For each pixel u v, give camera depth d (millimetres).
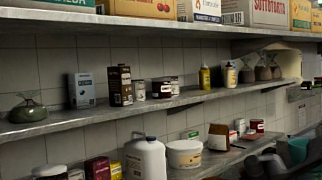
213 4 1925
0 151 1400
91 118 1359
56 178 1399
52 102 1574
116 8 1380
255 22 2161
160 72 2131
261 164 1763
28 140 1490
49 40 1556
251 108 3060
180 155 1970
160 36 2001
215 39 2596
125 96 1607
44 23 1112
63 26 1228
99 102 1745
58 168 1374
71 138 1654
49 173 1328
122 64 1602
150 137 1738
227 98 2744
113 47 1841
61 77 1606
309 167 1683
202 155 2245
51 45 1564
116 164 1755
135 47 1965
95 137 1762
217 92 2073
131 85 1641
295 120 3874
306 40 3622
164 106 1691
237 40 2725
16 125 1228
